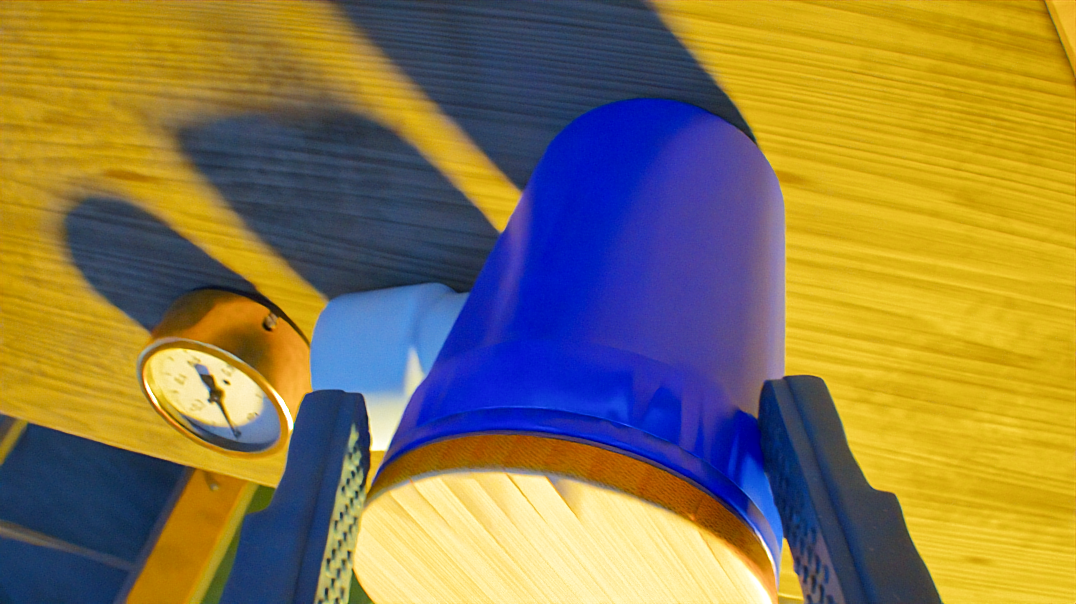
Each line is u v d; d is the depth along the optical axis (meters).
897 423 0.320
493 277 0.215
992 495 0.333
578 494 0.162
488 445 0.168
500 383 0.179
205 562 1.696
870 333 0.296
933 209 0.261
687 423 0.175
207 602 1.688
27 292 0.385
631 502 0.161
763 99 0.251
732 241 0.218
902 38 0.229
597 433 0.168
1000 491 0.330
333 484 0.158
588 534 0.170
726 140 0.245
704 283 0.203
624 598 0.182
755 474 0.180
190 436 0.371
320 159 0.300
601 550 0.172
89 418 0.440
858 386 0.312
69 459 2.146
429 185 0.298
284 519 0.150
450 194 0.298
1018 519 0.338
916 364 0.300
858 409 0.319
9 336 0.411
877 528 0.145
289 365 0.346
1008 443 0.314
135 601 1.632
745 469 0.178
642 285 0.197
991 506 0.337
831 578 0.140
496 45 0.259
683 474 0.168
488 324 0.198
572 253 0.206
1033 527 0.339
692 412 0.177
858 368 0.307
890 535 0.144
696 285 0.202
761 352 0.204
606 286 0.196
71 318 0.389
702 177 0.229
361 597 1.710
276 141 0.299
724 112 0.257
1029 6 0.214
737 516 0.171
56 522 2.406
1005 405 0.302
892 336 0.295
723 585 0.171
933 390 0.306
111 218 0.341
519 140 0.279
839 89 0.244
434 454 0.172
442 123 0.281
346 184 0.305
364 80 0.276
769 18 0.235
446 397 0.184
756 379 0.197
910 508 0.347
